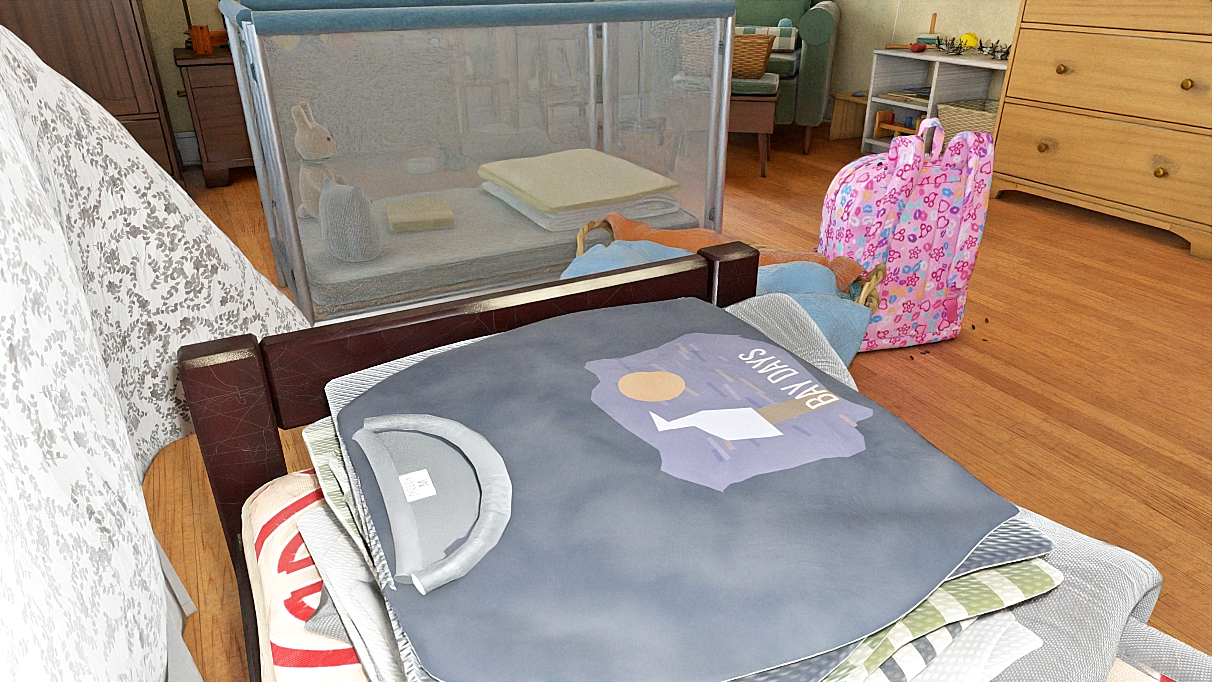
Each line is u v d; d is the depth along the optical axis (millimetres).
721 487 368
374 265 1661
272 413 518
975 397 1562
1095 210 2541
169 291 762
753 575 307
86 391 517
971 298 2020
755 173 3210
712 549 325
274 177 1506
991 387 1599
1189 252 2334
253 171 3254
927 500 352
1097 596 374
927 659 330
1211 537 1183
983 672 347
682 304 566
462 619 293
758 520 341
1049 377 1637
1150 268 2214
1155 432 1446
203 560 1141
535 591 311
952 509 344
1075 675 345
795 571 308
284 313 914
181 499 1270
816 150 3596
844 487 362
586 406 435
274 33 1329
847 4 3935
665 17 1656
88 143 692
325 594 428
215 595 1078
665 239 1543
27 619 353
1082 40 2472
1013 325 1870
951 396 1566
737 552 321
